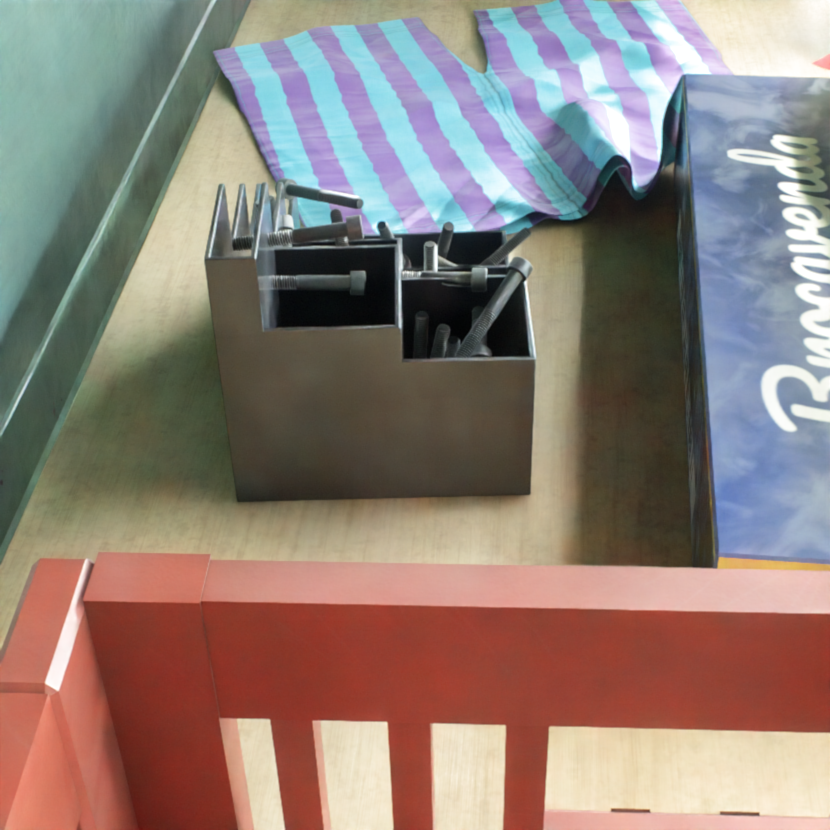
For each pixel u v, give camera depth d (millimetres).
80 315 759
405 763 292
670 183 780
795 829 307
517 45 911
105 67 932
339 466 569
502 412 553
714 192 652
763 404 528
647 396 630
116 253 820
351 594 263
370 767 475
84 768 265
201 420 625
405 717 281
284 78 876
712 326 568
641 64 893
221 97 877
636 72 885
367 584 265
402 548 558
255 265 509
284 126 839
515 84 857
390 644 267
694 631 261
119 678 276
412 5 983
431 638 266
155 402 636
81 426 624
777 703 272
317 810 304
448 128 830
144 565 269
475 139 816
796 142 688
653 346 660
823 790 464
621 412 622
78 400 638
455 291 586
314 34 932
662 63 891
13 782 231
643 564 548
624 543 557
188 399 637
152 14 1040
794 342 558
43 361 703
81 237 894
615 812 312
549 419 619
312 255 574
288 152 814
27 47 789
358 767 475
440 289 585
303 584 265
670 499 577
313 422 555
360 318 594
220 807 301
